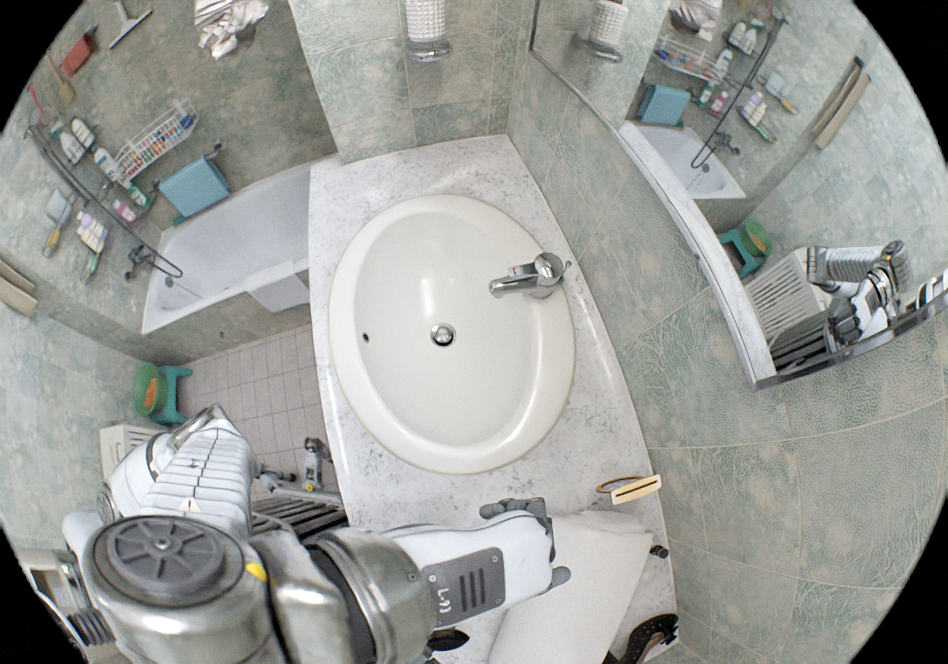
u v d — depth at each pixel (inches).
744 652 5.82
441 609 3.64
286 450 51.40
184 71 21.47
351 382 20.99
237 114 34.59
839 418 5.14
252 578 2.07
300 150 47.87
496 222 25.67
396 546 4.02
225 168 43.10
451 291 29.27
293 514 30.90
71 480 15.85
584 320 23.30
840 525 3.77
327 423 20.37
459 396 25.60
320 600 2.33
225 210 49.91
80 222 20.67
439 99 24.59
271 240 62.00
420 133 28.01
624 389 21.52
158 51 14.88
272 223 58.62
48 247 13.29
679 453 16.09
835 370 5.46
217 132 35.43
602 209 19.11
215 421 8.42
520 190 27.61
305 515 31.19
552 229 26.12
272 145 44.00
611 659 11.99
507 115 28.18
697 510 14.16
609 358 22.32
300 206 57.57
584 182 20.08
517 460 19.79
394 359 25.77
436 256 28.89
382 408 20.50
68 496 13.44
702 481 13.83
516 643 12.46
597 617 12.17
